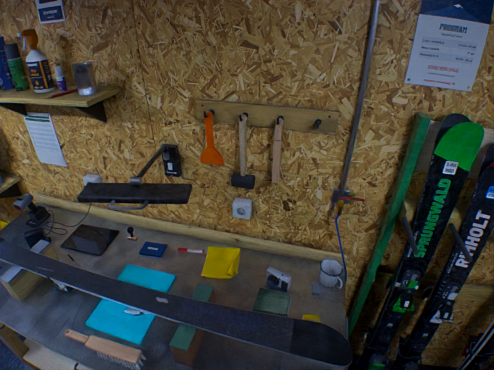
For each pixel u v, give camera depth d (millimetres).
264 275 1197
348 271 1304
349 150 974
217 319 878
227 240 1336
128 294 951
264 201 1216
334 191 1088
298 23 835
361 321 1472
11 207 1817
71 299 1067
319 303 1081
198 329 888
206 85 1012
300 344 804
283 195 1175
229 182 1211
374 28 765
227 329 849
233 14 867
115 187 848
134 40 989
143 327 973
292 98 959
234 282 1166
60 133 1320
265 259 1273
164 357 896
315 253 1237
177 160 1187
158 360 886
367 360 1213
